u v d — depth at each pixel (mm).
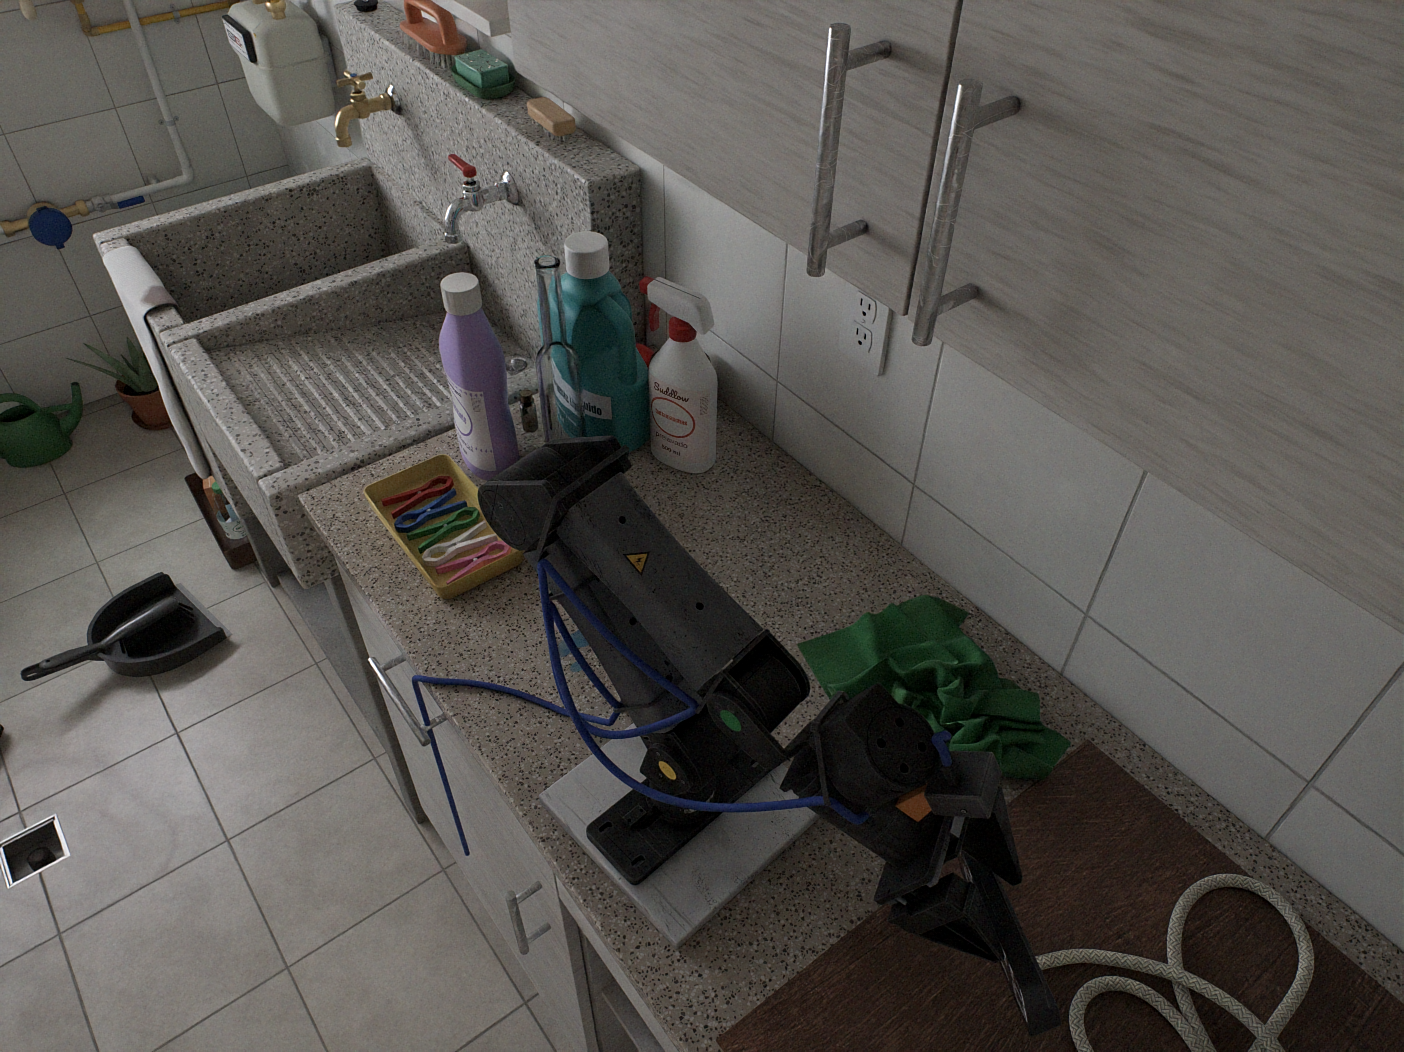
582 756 1070
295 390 1568
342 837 1977
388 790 2049
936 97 570
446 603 1216
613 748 1058
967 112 505
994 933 780
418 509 1307
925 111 580
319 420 1517
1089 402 574
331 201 2001
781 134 687
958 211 592
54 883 1906
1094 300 543
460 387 1264
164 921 1857
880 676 1127
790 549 1283
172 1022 1735
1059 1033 880
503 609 1210
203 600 2395
